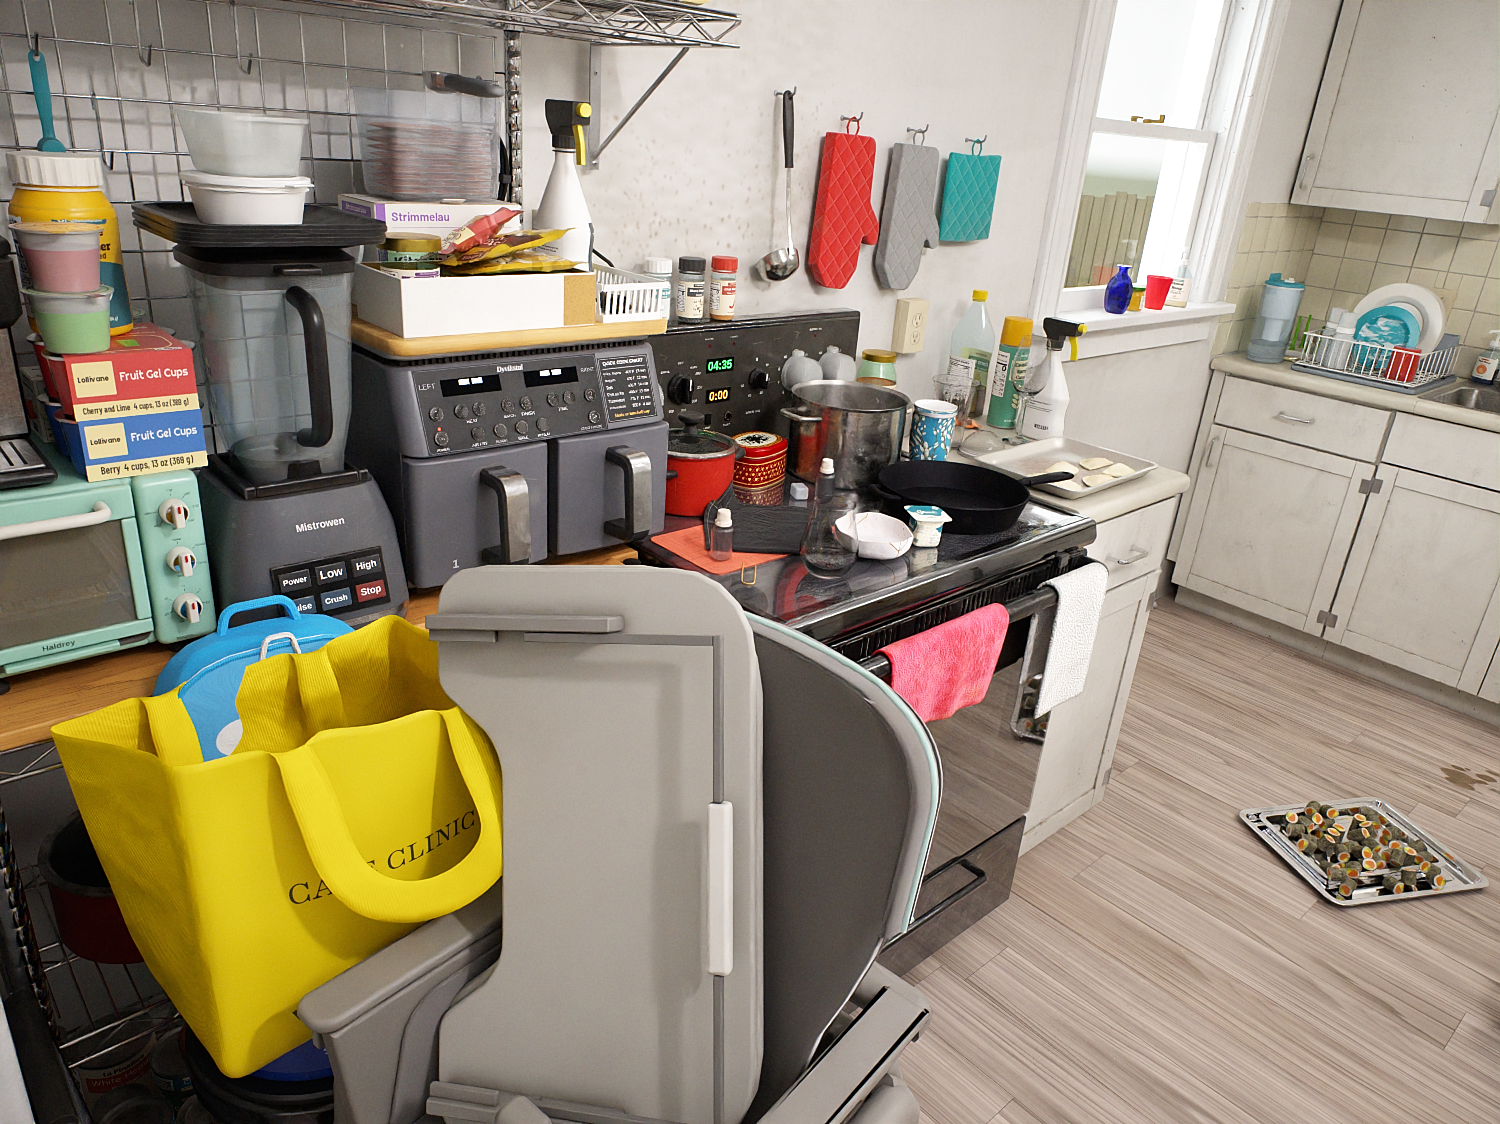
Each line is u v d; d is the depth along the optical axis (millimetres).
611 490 1404
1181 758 2835
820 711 851
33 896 1459
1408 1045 1959
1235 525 3520
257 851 883
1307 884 2377
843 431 1821
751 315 1948
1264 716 3087
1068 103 2441
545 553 1375
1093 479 1995
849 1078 842
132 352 1019
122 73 1210
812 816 866
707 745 871
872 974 948
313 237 1031
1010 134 2349
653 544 1557
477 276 1211
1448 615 3103
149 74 1228
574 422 1343
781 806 891
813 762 861
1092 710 2232
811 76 1904
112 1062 1410
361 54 1377
